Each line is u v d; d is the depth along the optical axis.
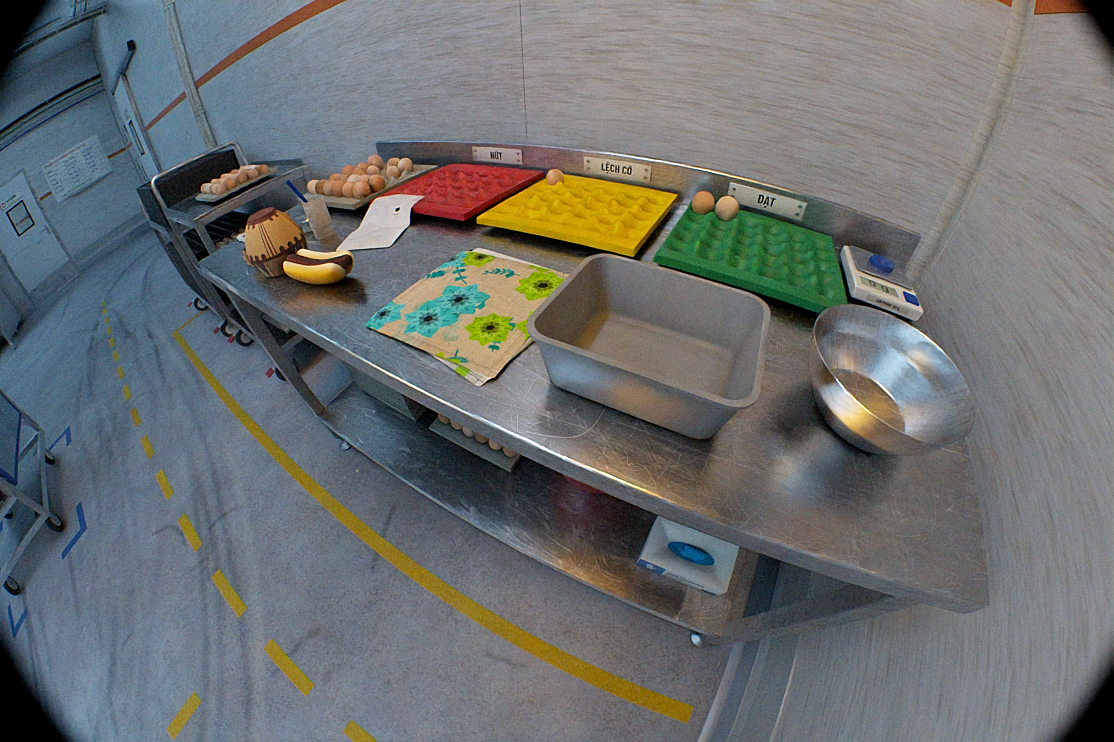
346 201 0.756
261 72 1.100
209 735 0.490
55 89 1.620
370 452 1.020
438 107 0.933
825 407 0.308
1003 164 0.347
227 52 1.084
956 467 0.278
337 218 0.748
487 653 0.821
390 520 1.097
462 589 0.950
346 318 0.468
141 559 0.833
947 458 0.288
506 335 0.428
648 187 0.751
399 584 0.947
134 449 1.185
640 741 0.645
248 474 1.173
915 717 0.215
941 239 0.551
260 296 0.524
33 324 2.233
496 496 0.934
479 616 0.895
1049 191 0.245
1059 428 0.208
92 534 0.832
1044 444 0.225
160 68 1.417
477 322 0.446
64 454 1.076
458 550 1.038
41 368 1.603
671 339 0.424
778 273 0.504
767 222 0.634
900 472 0.285
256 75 1.124
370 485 1.185
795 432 0.329
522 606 0.921
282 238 0.534
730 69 0.576
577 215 0.645
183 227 1.294
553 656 0.819
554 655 0.821
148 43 1.274
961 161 0.442
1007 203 0.344
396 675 0.754
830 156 0.592
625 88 0.700
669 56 0.611
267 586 0.883
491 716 0.697
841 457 0.304
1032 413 0.257
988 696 0.145
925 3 0.302
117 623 0.626
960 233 0.484
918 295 0.623
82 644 0.496
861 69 0.451
